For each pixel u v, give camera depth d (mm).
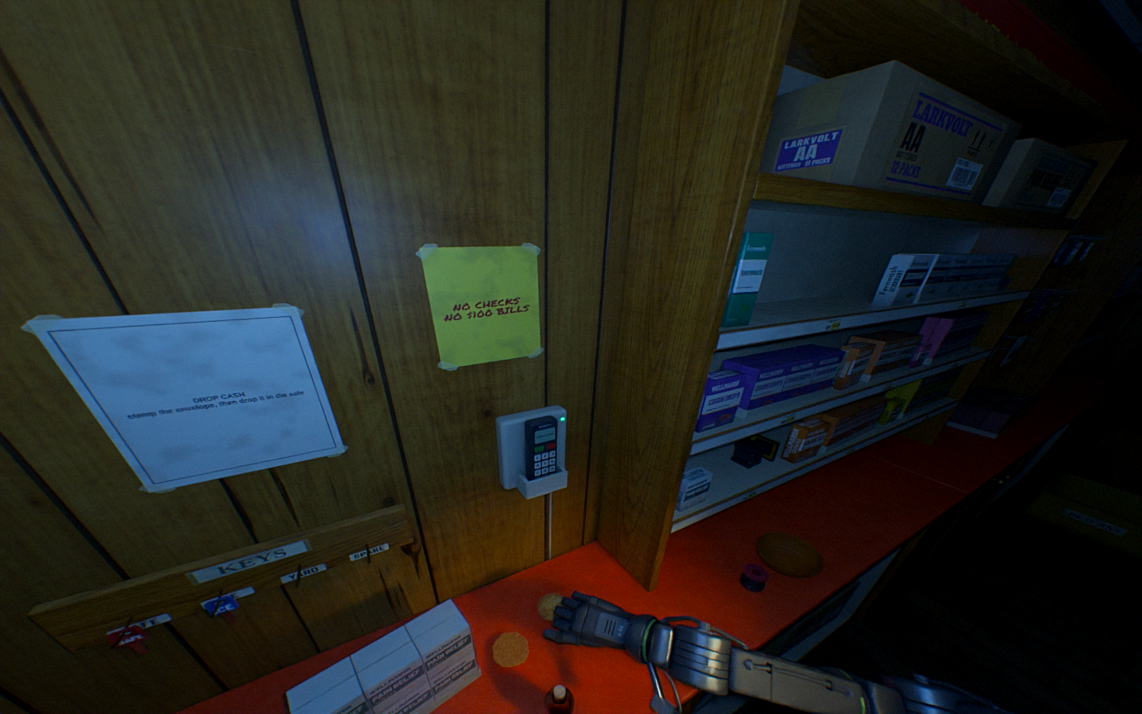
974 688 1242
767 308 675
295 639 591
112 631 437
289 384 422
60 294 313
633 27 425
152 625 456
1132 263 1374
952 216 629
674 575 778
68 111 275
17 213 284
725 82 376
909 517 954
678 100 425
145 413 373
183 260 338
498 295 490
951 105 513
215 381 388
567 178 467
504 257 472
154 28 276
